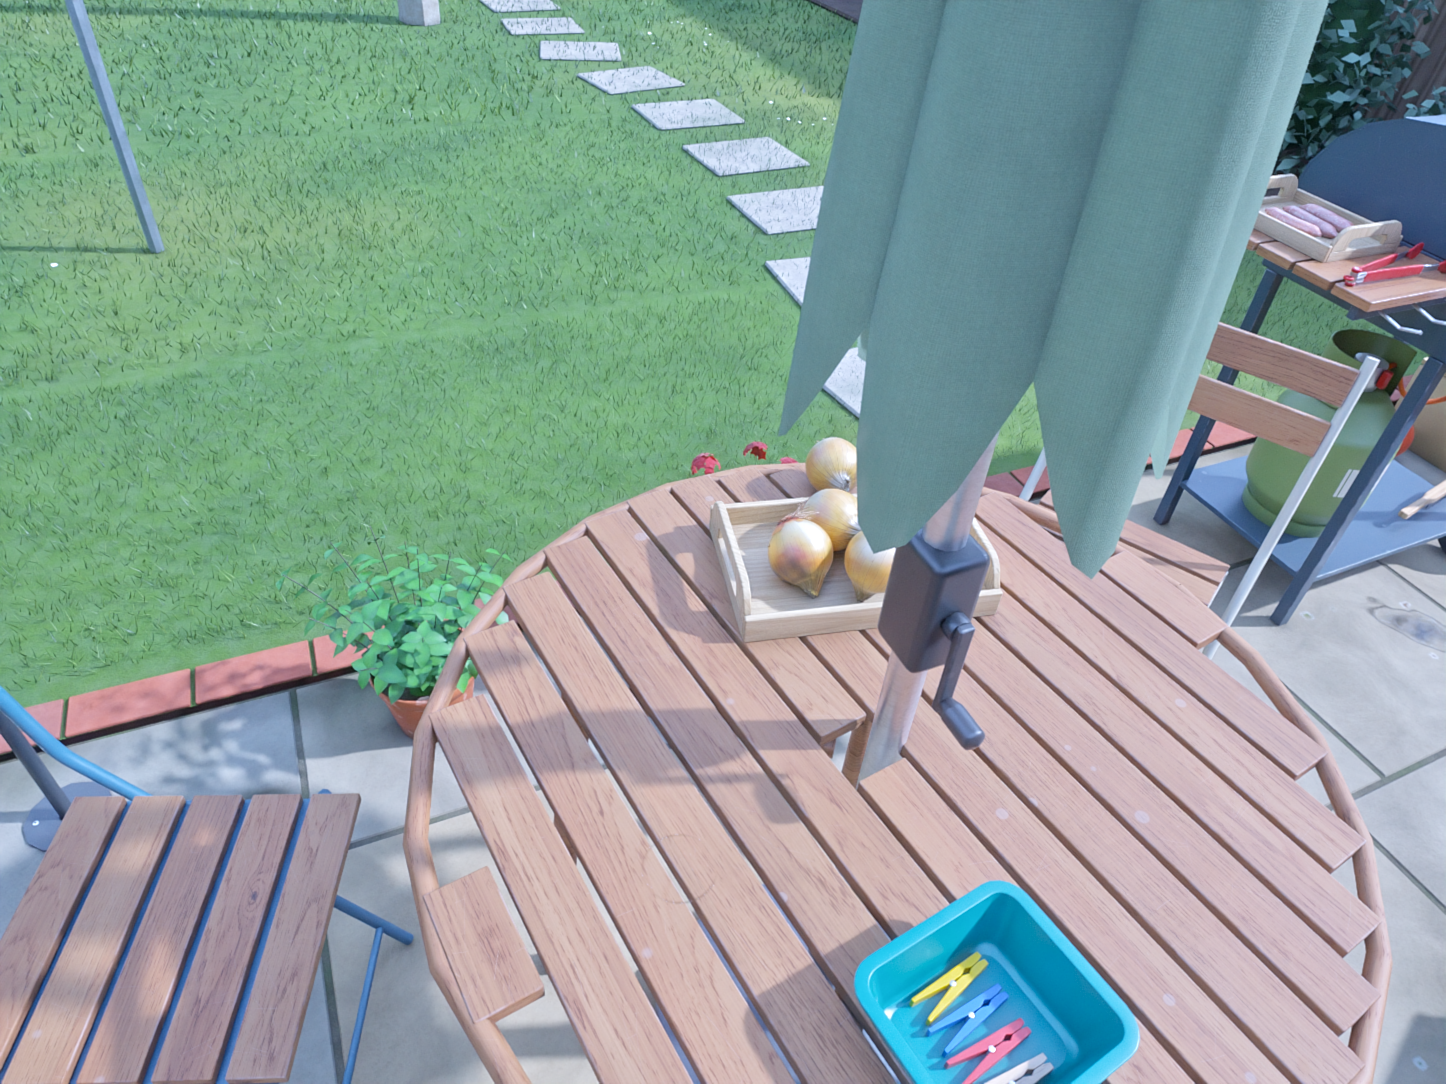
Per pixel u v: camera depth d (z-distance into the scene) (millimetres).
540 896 783
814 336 636
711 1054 696
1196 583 1546
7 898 1481
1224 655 2077
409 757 1739
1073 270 505
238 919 1016
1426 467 2720
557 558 1103
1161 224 475
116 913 1011
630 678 972
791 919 792
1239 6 415
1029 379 545
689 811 855
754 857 824
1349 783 1827
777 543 1047
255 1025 935
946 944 740
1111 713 975
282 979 971
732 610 1056
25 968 960
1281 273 1958
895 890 808
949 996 727
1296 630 2153
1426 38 4369
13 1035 915
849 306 601
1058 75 441
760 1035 709
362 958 1451
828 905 793
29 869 1521
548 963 741
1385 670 2071
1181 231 474
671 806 858
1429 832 1750
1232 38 423
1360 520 2252
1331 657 2092
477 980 727
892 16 503
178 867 1057
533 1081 1333
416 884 787
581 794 861
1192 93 439
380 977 1430
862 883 811
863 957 761
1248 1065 712
